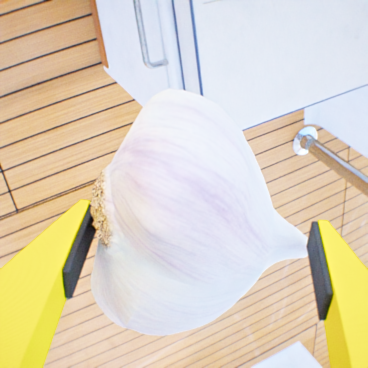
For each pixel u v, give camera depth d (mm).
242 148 130
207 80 685
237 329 1850
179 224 117
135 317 133
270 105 753
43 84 1064
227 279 132
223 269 129
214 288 131
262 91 730
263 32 675
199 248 122
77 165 1204
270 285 1800
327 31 721
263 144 1441
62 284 129
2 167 1116
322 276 131
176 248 121
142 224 118
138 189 118
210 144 122
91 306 1456
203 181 117
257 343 1967
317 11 692
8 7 944
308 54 729
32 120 1094
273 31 680
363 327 112
